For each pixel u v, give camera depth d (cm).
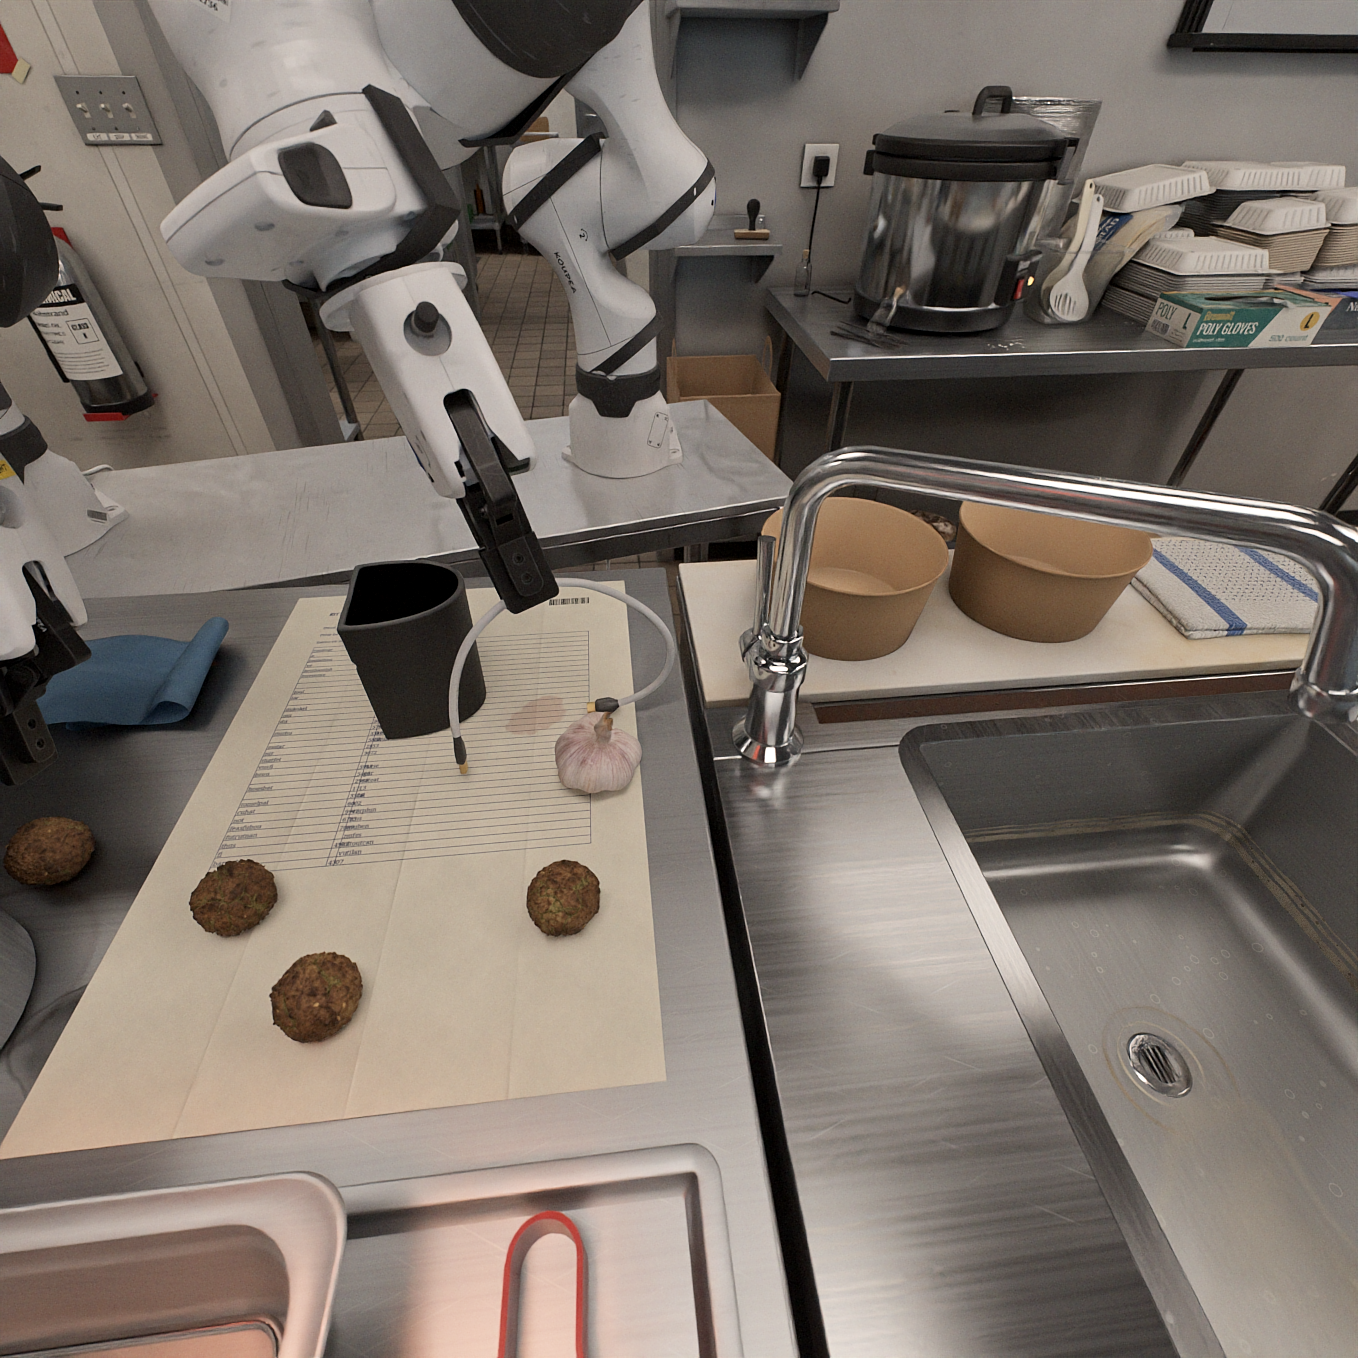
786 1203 30.5
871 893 38.7
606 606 59.5
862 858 40.4
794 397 199.0
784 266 175.5
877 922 37.3
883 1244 27.0
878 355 132.7
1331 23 155.5
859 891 38.8
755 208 153.0
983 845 57.3
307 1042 32.5
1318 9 153.6
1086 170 168.2
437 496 92.1
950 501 228.7
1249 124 165.4
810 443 209.3
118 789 44.1
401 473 97.4
